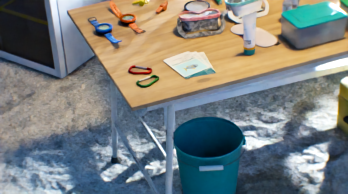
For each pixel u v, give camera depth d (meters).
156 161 3.360
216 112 3.651
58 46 3.849
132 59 2.644
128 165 3.346
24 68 4.077
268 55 2.623
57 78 3.977
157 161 3.360
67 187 3.241
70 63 3.970
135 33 2.799
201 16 2.740
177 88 2.477
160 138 3.499
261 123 3.559
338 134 3.459
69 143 3.501
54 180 3.284
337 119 3.492
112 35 2.794
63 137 3.542
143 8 2.963
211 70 2.555
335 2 2.928
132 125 3.595
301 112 3.617
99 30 2.781
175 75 2.544
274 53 2.632
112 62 2.634
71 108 3.738
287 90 3.779
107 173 3.307
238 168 3.078
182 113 3.657
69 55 3.944
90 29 2.841
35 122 3.653
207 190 3.023
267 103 3.693
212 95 3.398
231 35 2.752
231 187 3.068
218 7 2.940
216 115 3.630
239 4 2.814
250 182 3.210
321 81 3.832
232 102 3.715
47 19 3.779
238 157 3.011
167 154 2.641
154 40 2.748
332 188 3.155
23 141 3.531
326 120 3.554
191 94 2.466
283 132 3.492
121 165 3.347
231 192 3.089
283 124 3.544
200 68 2.566
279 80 3.482
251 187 3.183
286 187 3.174
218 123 3.138
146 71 2.574
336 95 3.722
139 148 3.444
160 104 2.476
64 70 3.944
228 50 2.664
